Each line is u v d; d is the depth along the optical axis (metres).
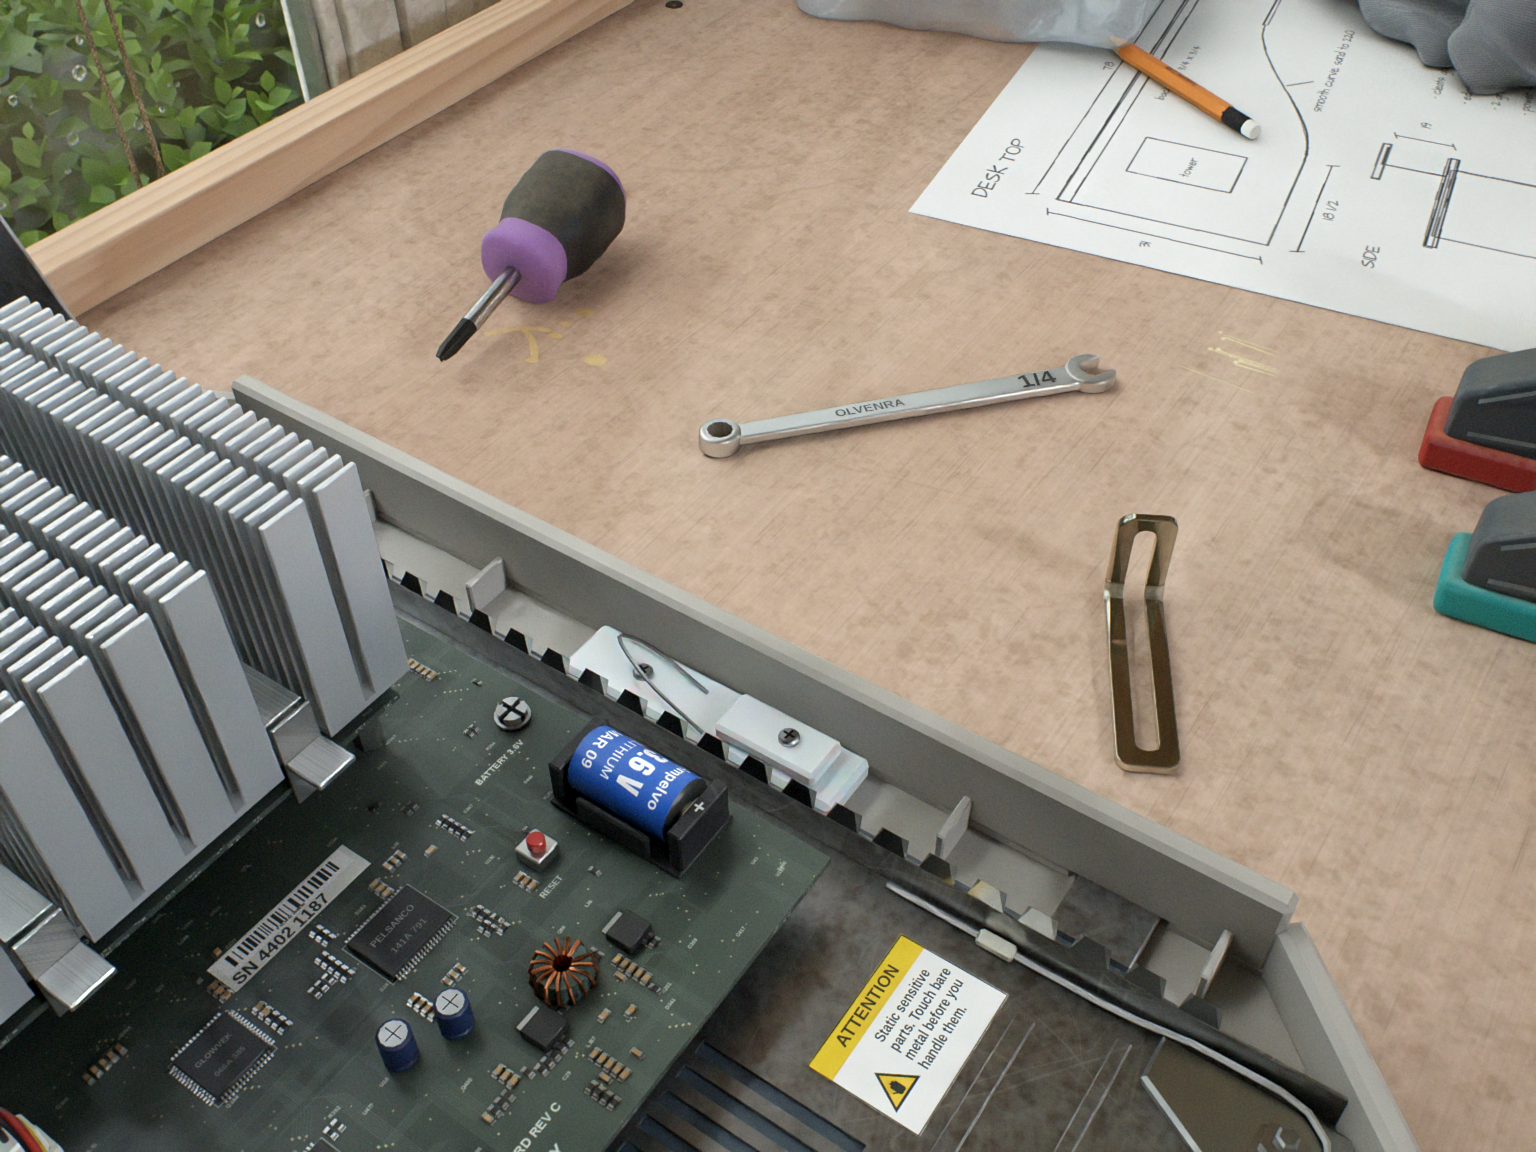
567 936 0.273
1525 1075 0.291
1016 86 0.594
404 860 0.292
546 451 0.432
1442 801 0.339
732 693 0.333
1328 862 0.327
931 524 0.408
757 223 0.521
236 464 0.269
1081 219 0.520
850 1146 0.265
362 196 0.537
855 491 0.418
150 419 0.278
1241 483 0.419
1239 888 0.276
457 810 0.300
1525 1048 0.295
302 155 0.534
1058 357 0.463
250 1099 0.256
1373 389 0.449
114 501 0.282
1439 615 0.381
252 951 0.277
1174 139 0.561
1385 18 0.614
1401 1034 0.297
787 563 0.397
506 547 0.358
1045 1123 0.266
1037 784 0.294
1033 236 0.513
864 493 0.417
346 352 0.468
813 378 0.456
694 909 0.283
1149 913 0.295
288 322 0.480
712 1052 0.278
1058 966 0.286
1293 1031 0.277
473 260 0.506
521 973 0.273
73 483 0.287
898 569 0.395
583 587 0.348
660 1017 0.267
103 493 0.284
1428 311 0.478
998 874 0.306
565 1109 0.255
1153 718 0.357
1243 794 0.341
